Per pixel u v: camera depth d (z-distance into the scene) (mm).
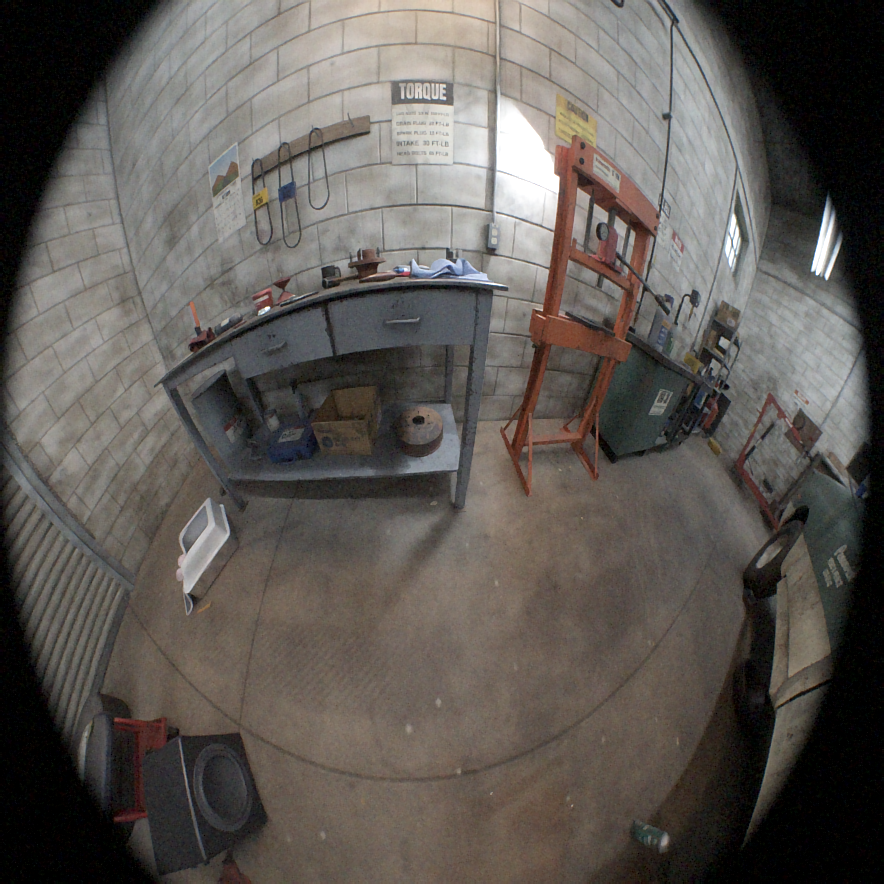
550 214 730
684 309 858
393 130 482
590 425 1160
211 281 612
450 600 744
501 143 530
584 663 484
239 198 434
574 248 550
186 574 417
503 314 1098
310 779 219
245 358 445
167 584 411
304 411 1158
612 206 418
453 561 860
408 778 294
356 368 1213
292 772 212
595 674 438
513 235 828
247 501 977
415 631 659
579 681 443
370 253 497
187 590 408
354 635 626
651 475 1113
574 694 417
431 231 814
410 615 701
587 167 329
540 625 636
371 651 594
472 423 720
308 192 541
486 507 1051
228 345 412
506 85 321
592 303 1022
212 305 697
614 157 404
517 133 484
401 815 198
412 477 1193
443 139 530
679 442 1361
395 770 310
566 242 546
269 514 949
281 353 472
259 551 785
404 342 521
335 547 877
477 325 519
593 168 323
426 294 454
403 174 628
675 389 799
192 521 587
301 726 344
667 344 693
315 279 856
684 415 1008
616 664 427
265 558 769
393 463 967
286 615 618
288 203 574
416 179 651
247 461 941
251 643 482
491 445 1383
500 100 381
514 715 425
